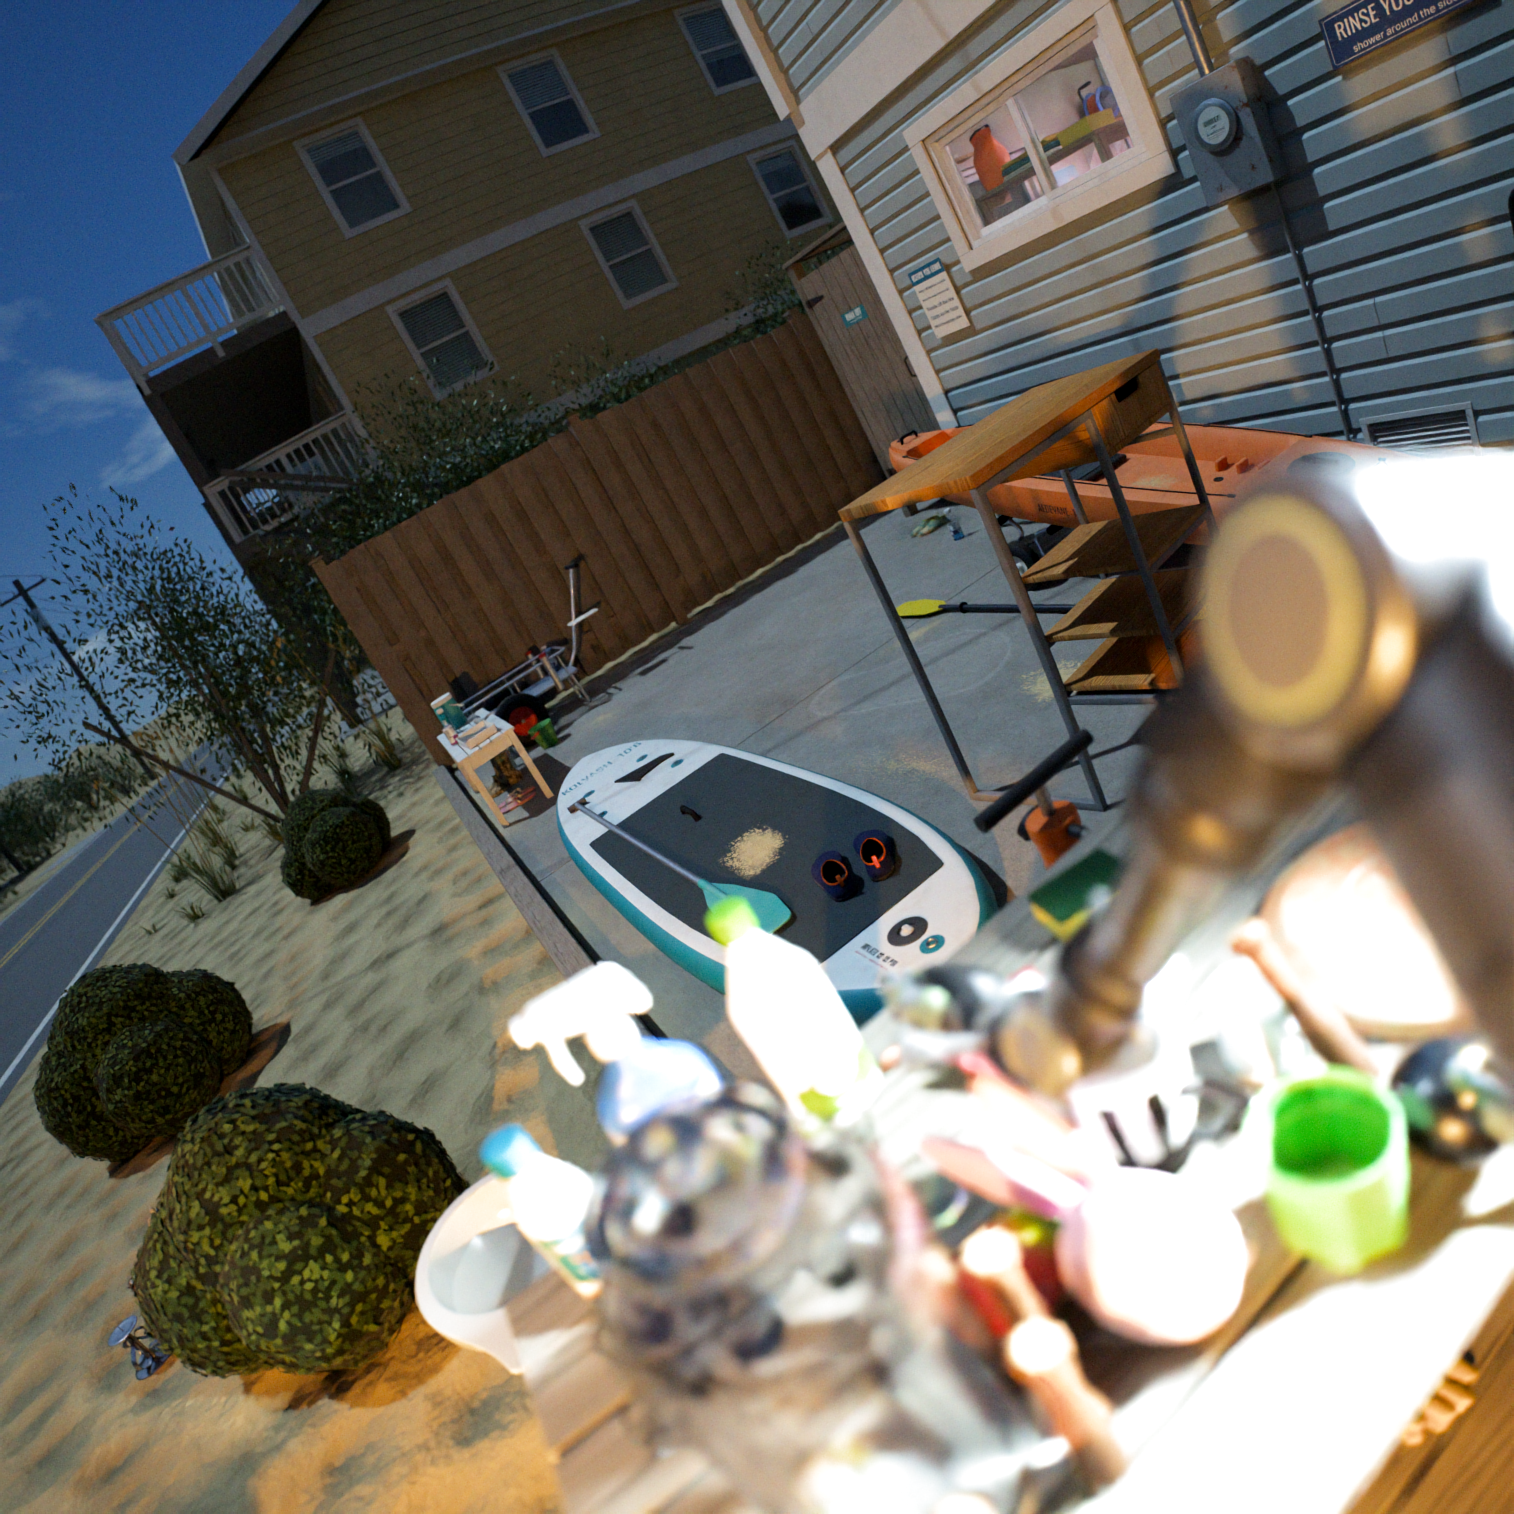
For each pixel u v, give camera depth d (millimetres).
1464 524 219
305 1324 1687
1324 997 625
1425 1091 471
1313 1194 445
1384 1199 445
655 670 6501
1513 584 209
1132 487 3347
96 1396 2121
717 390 7459
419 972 3730
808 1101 769
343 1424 1706
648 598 7389
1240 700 276
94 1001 3393
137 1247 2742
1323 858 731
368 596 6511
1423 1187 488
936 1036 835
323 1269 1733
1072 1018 437
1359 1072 549
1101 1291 467
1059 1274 514
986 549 5229
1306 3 2531
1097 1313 483
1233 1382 451
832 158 4708
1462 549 216
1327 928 664
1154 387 2560
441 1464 1523
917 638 4428
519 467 6806
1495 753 196
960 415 5213
